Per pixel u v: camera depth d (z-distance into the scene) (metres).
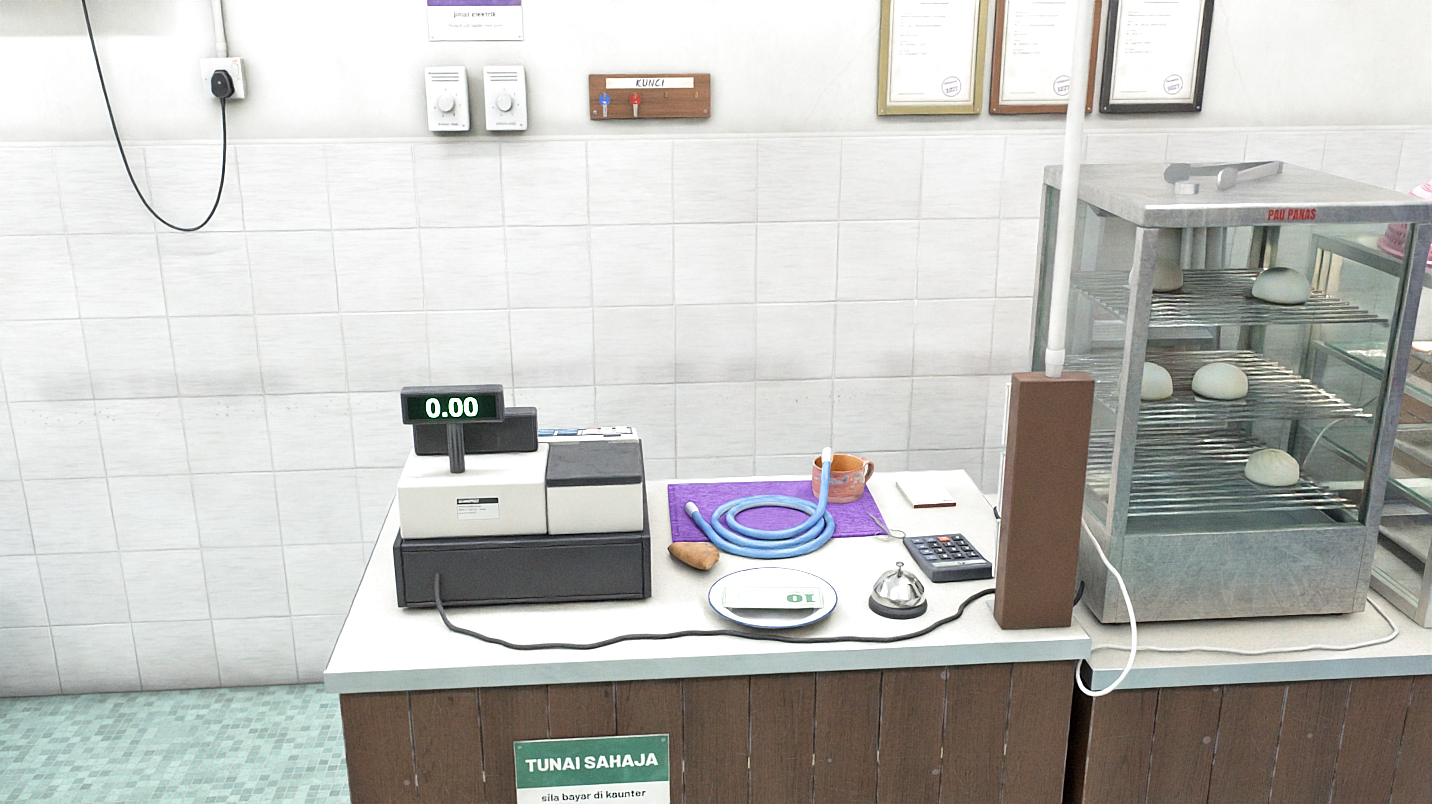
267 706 3.211
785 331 3.121
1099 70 2.990
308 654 3.287
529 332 3.067
